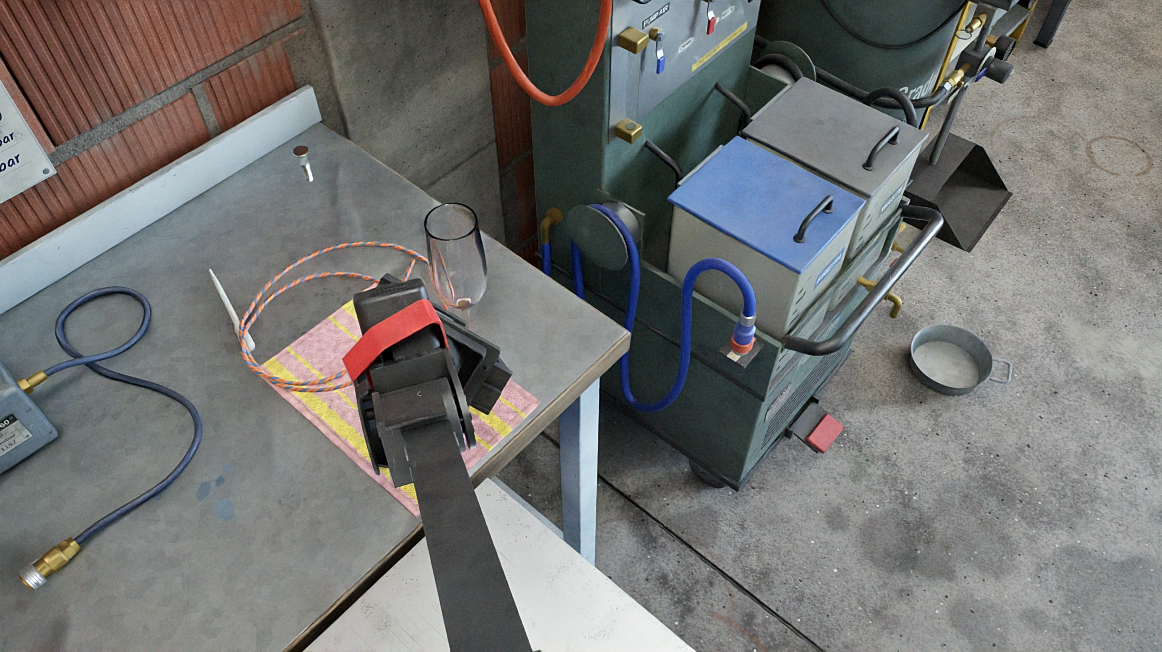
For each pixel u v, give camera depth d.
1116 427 2.022
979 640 1.731
